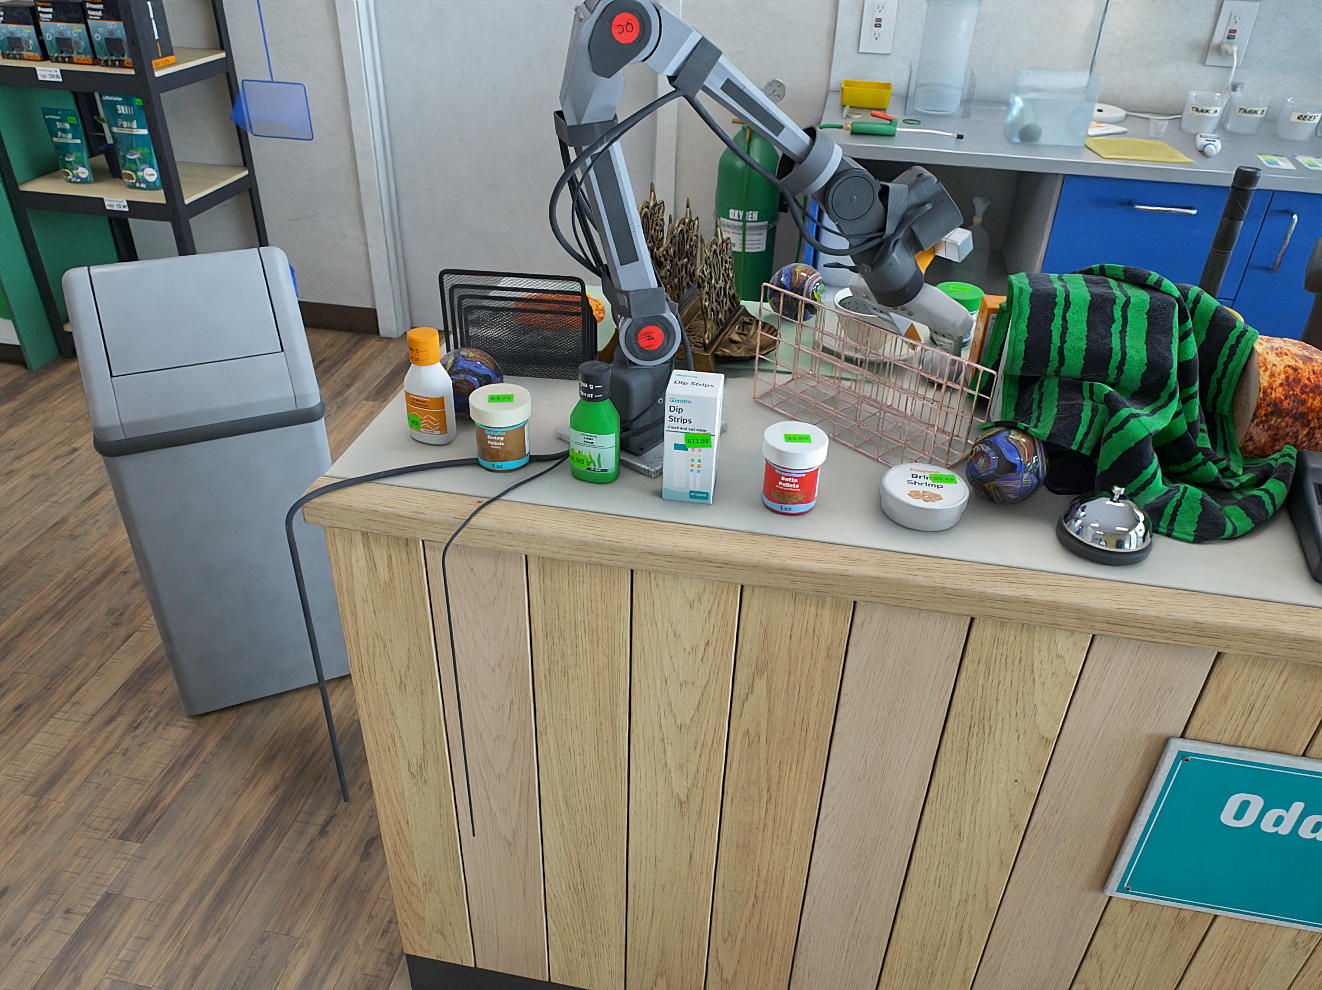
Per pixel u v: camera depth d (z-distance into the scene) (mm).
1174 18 2515
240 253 1692
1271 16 2474
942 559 917
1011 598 878
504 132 3079
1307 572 916
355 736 1902
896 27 2644
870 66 2706
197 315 1647
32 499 2546
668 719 1075
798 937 1236
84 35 2713
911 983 1239
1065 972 1174
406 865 1310
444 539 965
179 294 1643
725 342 1244
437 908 1349
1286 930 1067
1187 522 962
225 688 1913
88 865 1647
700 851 1182
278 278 1703
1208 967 1121
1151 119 2567
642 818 1170
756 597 965
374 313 3414
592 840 1211
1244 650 861
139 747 1864
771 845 1154
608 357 1239
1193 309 1078
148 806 1751
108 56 2726
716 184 2962
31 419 2893
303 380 1686
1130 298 985
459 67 3000
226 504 1724
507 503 973
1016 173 2775
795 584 914
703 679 1034
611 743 1114
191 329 1640
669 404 930
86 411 2942
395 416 1116
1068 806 1033
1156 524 966
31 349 3128
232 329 1662
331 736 1116
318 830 1719
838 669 994
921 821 1085
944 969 1212
